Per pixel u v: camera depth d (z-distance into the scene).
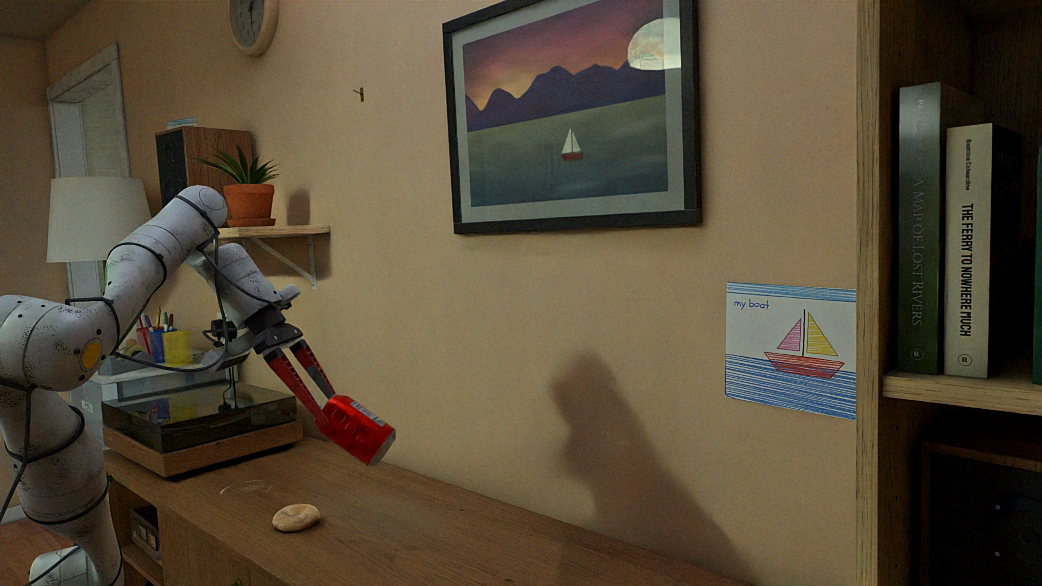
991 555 0.604
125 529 1.919
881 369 0.580
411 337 1.603
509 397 1.399
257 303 0.990
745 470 1.059
